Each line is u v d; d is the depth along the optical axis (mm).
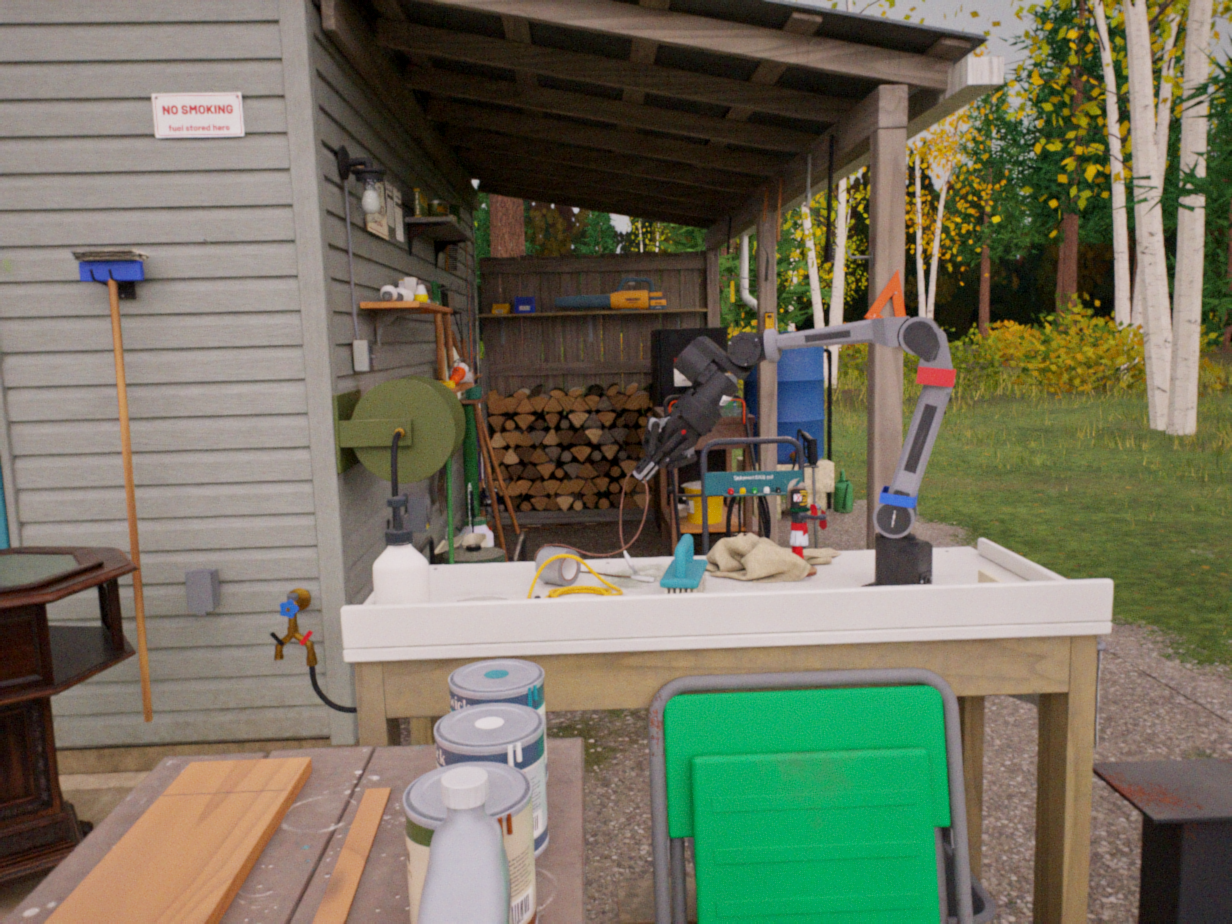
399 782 1071
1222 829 1402
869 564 1681
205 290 2752
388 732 1341
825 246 3413
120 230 2722
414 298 3581
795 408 6428
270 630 2892
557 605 1293
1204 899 1416
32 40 2648
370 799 1024
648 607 1298
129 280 2661
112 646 2370
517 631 1296
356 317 3220
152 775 1108
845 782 1278
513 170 5676
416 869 757
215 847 908
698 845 1267
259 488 2840
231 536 2850
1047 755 1423
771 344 1511
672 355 6012
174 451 2823
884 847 1271
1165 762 1525
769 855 1266
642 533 6285
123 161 2698
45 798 2274
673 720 1307
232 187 2717
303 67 2669
